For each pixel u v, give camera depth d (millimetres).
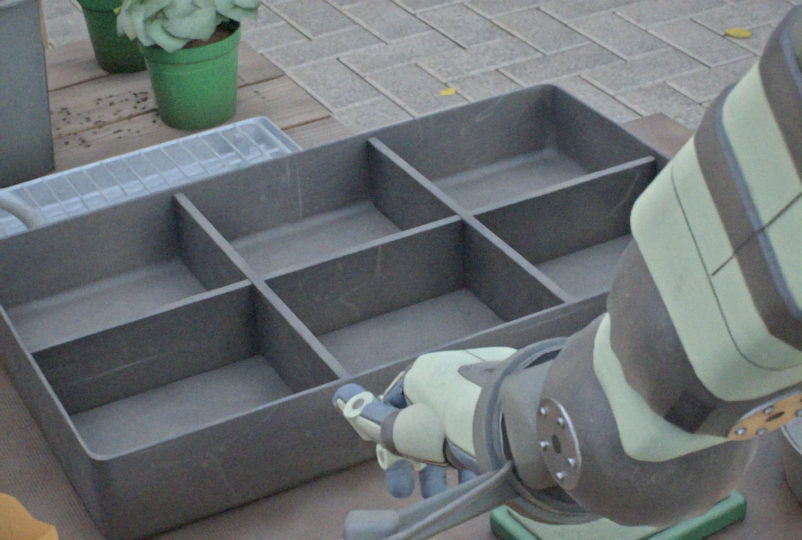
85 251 1028
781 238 380
